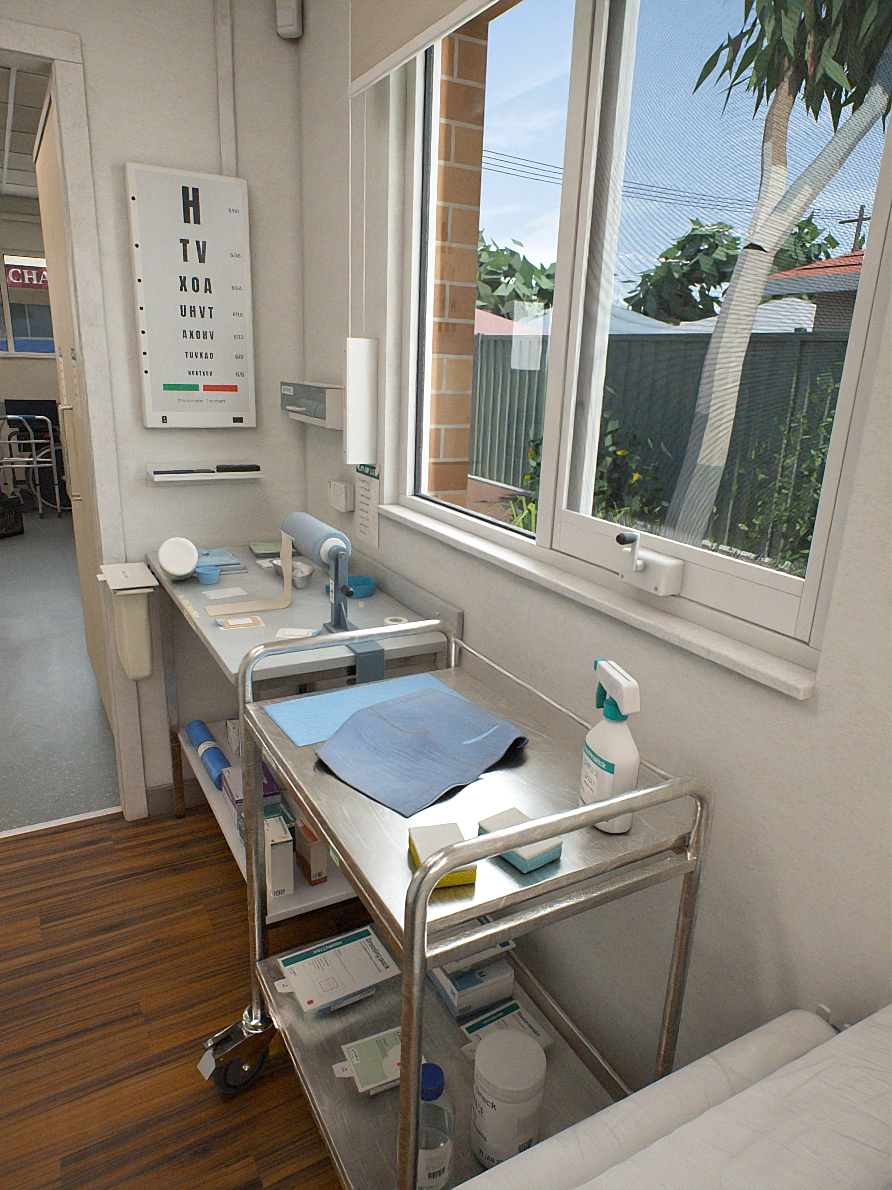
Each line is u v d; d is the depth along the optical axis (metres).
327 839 1.045
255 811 1.461
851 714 0.906
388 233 1.792
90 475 2.213
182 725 2.514
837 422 0.928
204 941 2.011
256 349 2.299
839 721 0.921
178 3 1.971
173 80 2.012
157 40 1.972
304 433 2.440
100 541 2.238
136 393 2.175
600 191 1.270
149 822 2.504
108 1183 1.421
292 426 2.415
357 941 1.564
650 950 1.268
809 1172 0.598
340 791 1.116
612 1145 0.752
